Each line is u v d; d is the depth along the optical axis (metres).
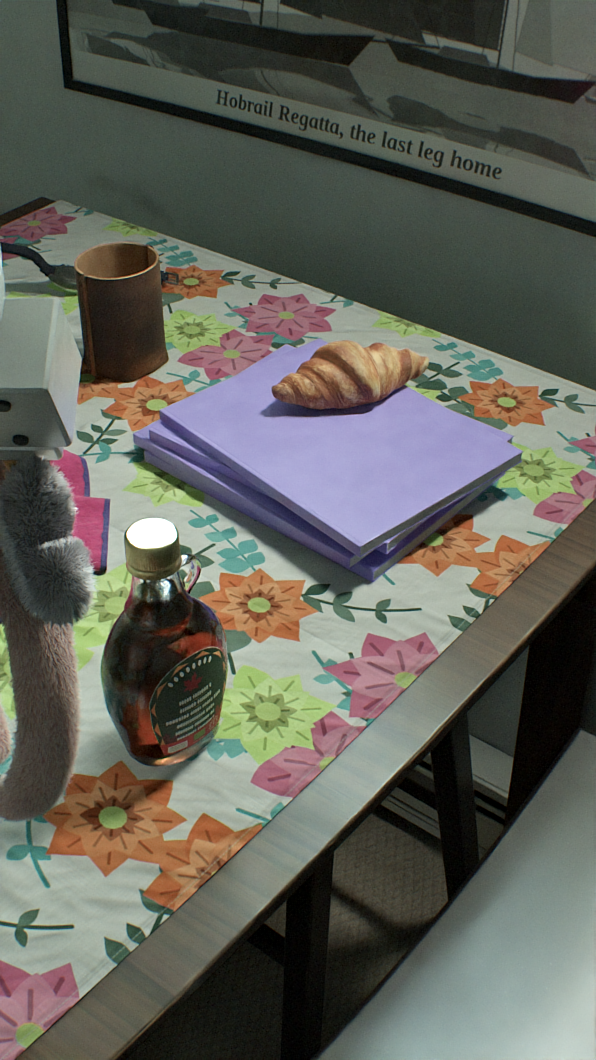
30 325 0.426
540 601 0.848
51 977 0.615
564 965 0.798
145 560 0.649
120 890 0.660
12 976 0.615
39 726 0.495
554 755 1.180
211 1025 1.513
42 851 0.681
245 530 0.912
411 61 1.192
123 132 1.526
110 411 1.043
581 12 1.049
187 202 1.515
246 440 0.939
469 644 0.815
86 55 1.483
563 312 1.241
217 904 0.655
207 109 1.401
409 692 0.781
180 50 1.381
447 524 0.915
